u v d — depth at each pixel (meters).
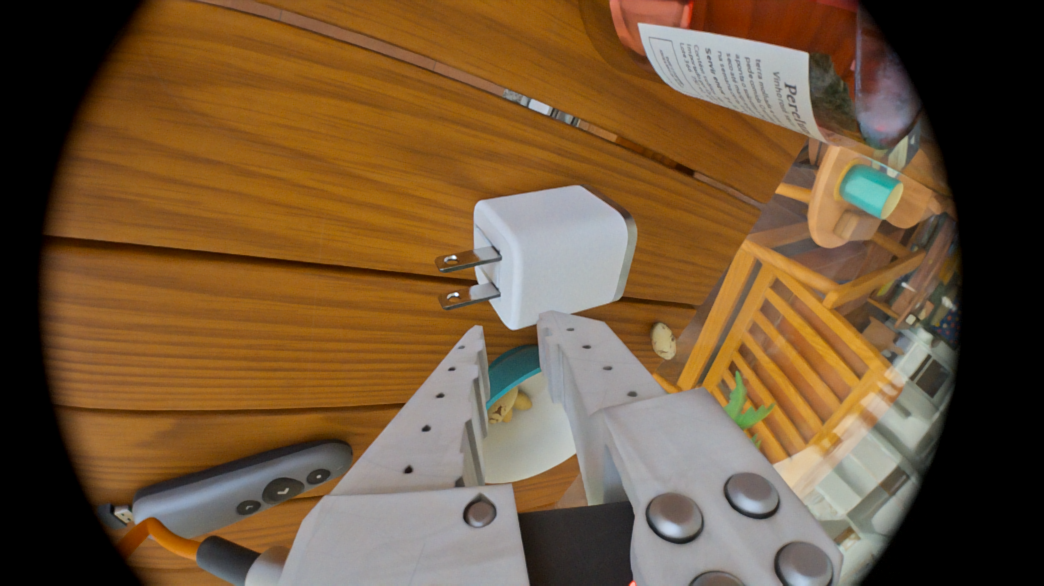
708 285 0.298
